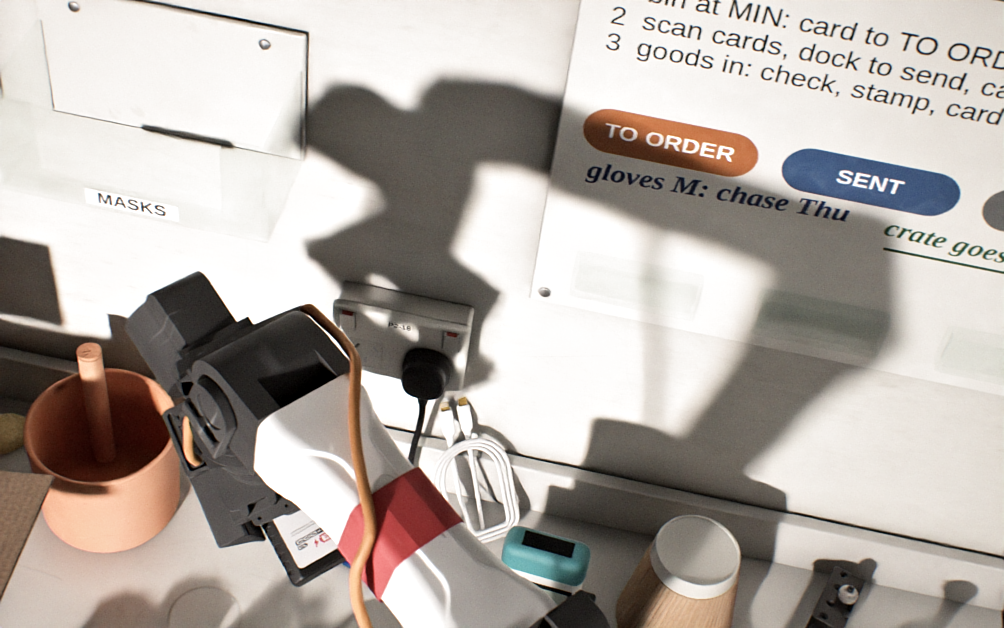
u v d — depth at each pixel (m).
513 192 1.103
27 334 1.333
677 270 1.109
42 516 1.289
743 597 1.304
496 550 1.313
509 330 1.210
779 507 1.305
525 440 1.306
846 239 1.057
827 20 0.933
